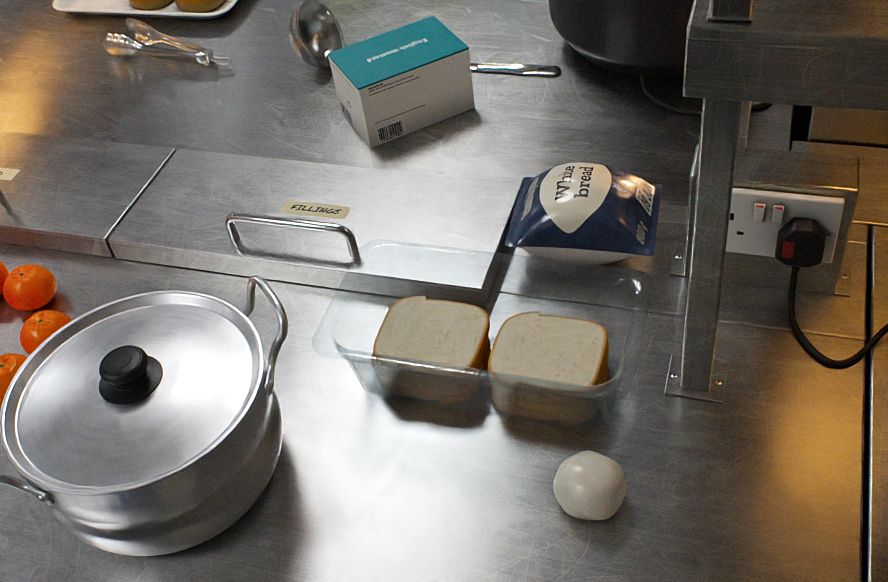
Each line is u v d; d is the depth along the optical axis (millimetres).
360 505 984
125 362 910
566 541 932
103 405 912
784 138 1327
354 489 998
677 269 1168
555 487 943
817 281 1110
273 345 953
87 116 1540
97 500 856
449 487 988
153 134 1486
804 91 752
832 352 1060
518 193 1249
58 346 990
